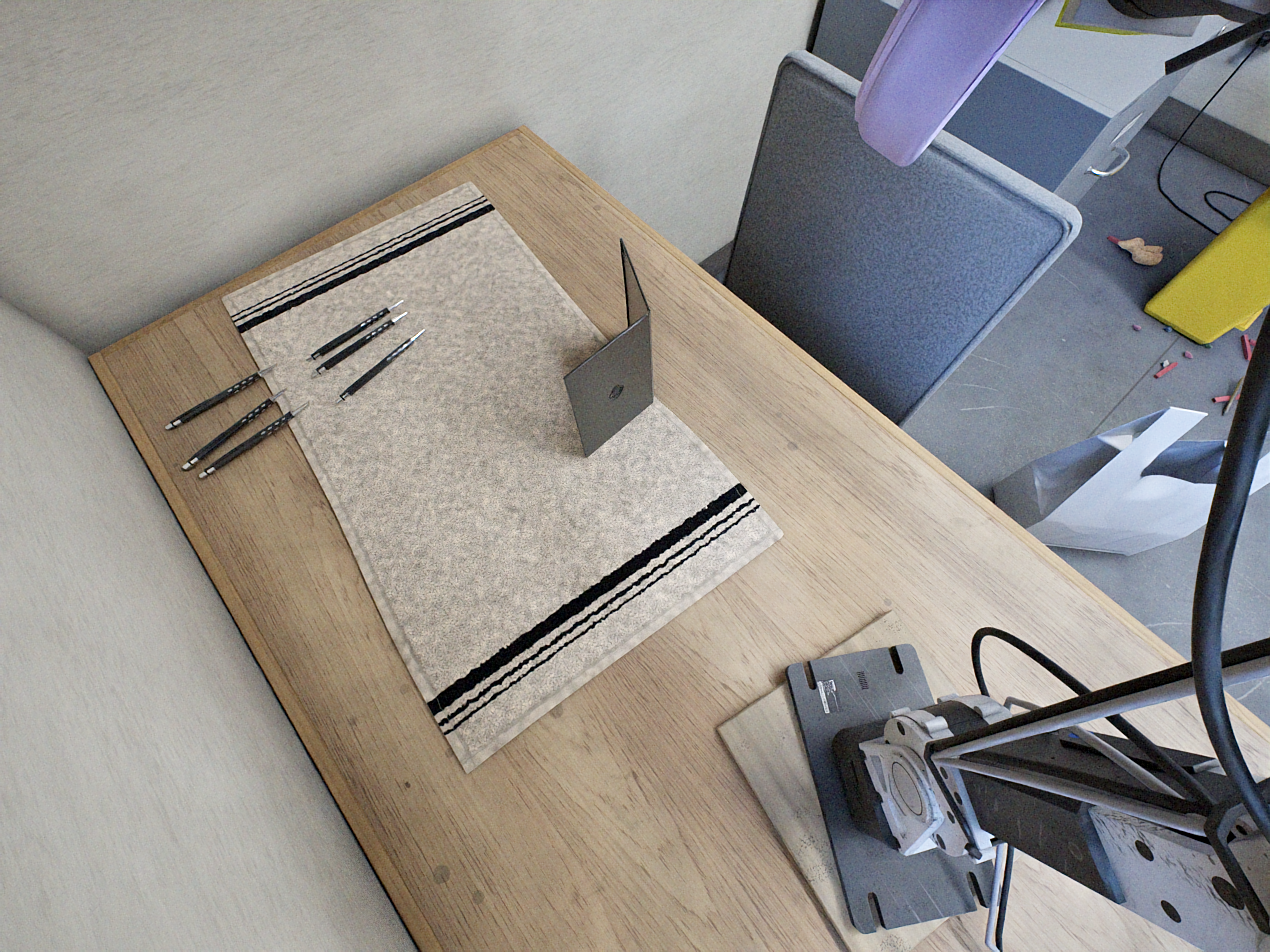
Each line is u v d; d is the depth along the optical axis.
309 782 0.485
